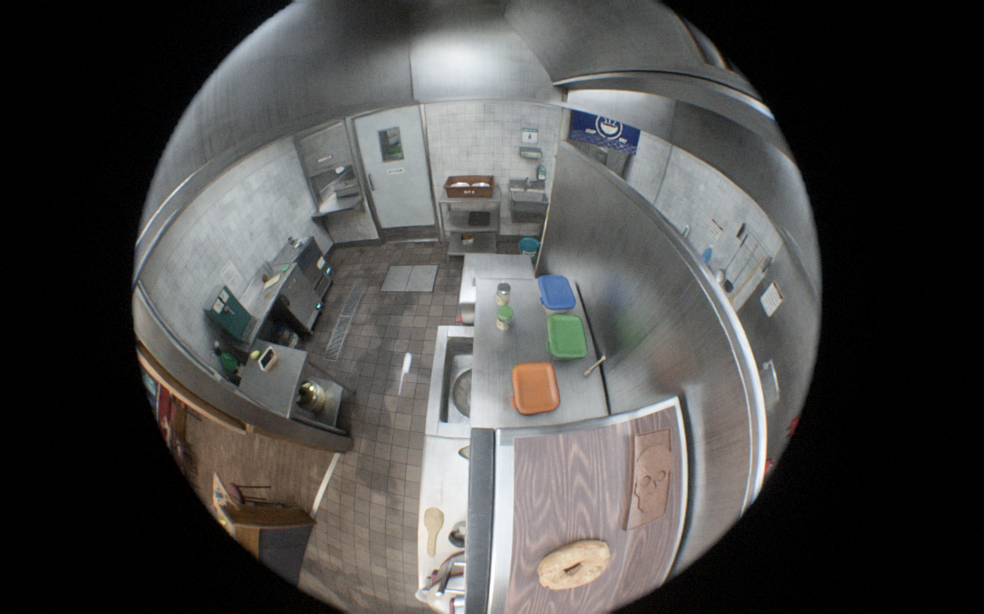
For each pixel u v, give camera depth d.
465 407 1.116
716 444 0.108
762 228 0.562
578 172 0.660
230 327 0.989
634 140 1.706
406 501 1.100
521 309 0.692
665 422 0.202
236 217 1.154
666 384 0.274
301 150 1.839
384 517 0.963
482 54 0.511
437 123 1.893
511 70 0.570
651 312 0.348
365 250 3.141
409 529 0.916
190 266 0.602
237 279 1.289
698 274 0.218
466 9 0.299
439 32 0.407
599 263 0.582
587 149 2.045
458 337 1.190
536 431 0.231
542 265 1.263
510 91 0.653
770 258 0.501
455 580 0.214
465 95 0.653
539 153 2.119
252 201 1.339
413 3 0.209
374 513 0.973
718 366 0.159
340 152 2.005
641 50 0.103
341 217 2.796
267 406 0.805
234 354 1.177
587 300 0.668
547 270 1.158
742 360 0.112
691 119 0.407
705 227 1.438
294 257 1.849
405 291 2.540
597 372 0.536
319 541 0.554
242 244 1.318
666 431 0.187
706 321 0.199
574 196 0.728
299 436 0.824
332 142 1.874
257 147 0.121
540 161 2.208
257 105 0.093
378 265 2.881
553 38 0.285
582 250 0.701
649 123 0.617
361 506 0.995
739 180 0.282
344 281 2.696
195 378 0.233
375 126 1.885
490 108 1.755
